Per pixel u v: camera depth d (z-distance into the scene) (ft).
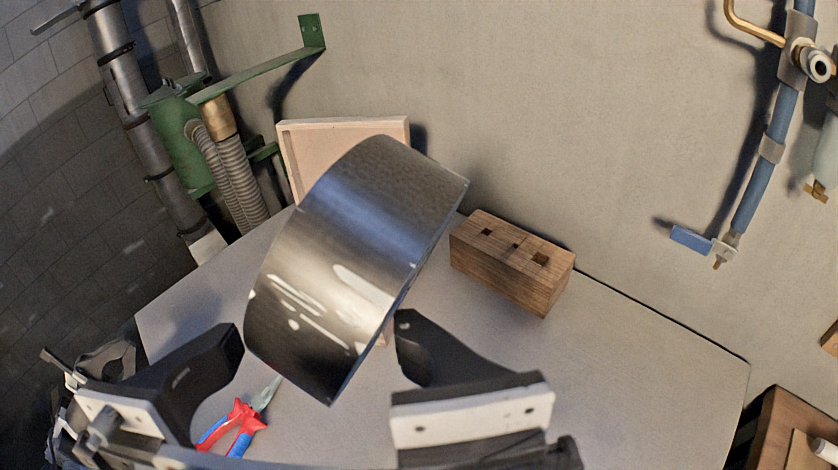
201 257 5.189
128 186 4.784
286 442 1.255
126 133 4.430
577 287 1.678
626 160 1.303
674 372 1.219
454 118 1.901
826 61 0.289
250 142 4.224
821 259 0.703
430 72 1.823
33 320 3.768
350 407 1.367
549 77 1.359
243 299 1.882
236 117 4.770
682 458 0.923
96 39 2.845
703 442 0.935
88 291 4.672
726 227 1.062
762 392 1.117
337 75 2.435
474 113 1.780
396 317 0.486
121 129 4.335
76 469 0.674
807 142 0.628
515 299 1.648
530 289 1.527
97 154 4.151
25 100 2.781
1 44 2.035
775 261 0.909
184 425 0.359
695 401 1.085
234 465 0.215
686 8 0.776
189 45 3.420
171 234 5.740
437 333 0.434
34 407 3.700
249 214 2.576
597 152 1.391
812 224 0.709
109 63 3.116
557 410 1.235
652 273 1.470
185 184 3.504
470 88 1.702
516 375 0.292
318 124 1.626
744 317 1.123
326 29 2.208
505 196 1.958
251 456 1.203
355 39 2.073
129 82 3.435
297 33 2.475
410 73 1.931
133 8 3.591
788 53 0.441
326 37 2.261
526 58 1.382
